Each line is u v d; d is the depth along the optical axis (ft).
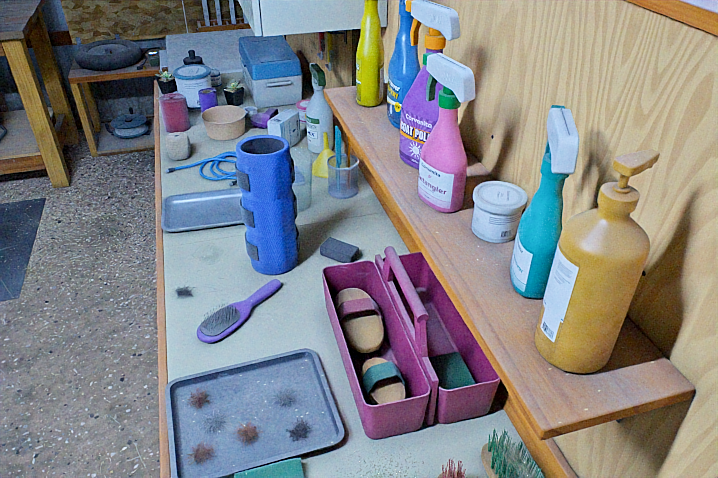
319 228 5.041
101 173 11.403
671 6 1.856
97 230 9.822
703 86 1.808
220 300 4.280
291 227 4.346
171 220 5.110
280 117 6.058
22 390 7.064
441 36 2.875
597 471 2.733
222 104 7.213
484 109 3.230
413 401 3.162
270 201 4.113
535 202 2.246
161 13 12.051
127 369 7.349
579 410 1.953
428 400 3.287
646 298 2.217
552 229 2.226
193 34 9.660
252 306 4.186
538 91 2.691
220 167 5.911
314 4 4.288
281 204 4.158
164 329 4.035
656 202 2.085
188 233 4.968
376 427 3.232
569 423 1.915
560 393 2.011
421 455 3.246
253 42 7.452
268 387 3.612
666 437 2.235
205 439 3.306
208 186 5.604
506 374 2.084
